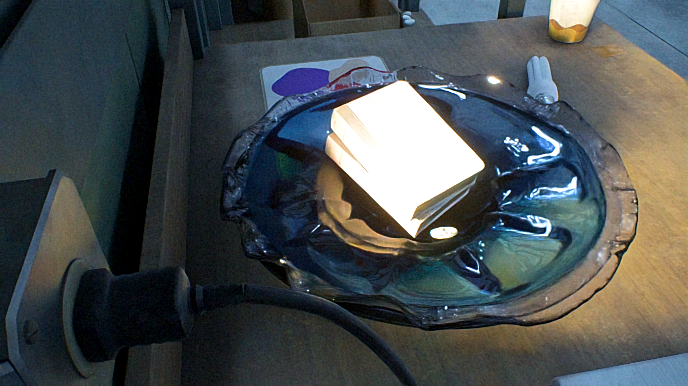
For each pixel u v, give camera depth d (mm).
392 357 255
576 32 954
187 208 646
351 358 491
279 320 524
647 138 743
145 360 388
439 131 566
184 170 663
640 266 567
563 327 512
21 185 199
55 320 180
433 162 543
